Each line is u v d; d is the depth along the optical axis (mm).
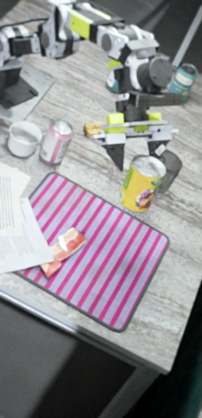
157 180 1405
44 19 1659
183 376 1946
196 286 1649
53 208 1655
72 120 1898
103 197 1741
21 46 1679
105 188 1765
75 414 2314
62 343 2483
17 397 2285
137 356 1469
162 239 1709
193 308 2387
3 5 3773
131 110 1409
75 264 1564
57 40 1543
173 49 4058
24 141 1767
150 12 4258
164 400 2025
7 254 1515
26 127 1744
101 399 2385
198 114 2118
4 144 1747
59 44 1559
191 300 1614
